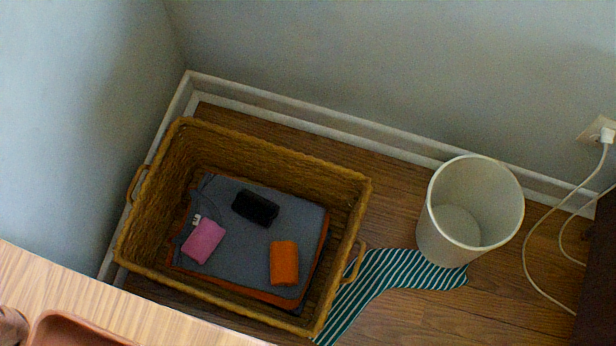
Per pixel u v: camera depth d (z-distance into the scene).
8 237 0.796
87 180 1.015
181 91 1.322
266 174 1.278
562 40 0.817
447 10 0.854
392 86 1.123
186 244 1.168
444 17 0.872
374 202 1.326
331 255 1.279
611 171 1.126
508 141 1.169
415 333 1.230
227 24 1.096
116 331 0.434
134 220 1.129
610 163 1.098
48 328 0.425
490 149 1.229
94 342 0.425
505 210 1.145
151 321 0.437
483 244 1.250
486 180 1.159
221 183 1.269
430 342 1.223
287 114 1.367
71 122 0.895
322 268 1.270
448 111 1.141
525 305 1.247
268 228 1.238
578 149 1.096
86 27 0.844
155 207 1.201
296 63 1.158
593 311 1.008
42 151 0.832
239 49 1.175
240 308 1.051
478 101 1.067
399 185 1.339
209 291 1.253
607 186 1.193
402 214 1.317
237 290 1.209
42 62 0.757
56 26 0.760
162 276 1.075
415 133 1.278
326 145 1.371
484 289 1.260
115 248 1.086
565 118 1.012
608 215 1.082
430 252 1.212
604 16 0.729
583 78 0.882
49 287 0.444
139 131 1.184
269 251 1.222
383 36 0.976
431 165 1.343
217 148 1.247
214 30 1.132
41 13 0.712
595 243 1.108
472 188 1.216
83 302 0.441
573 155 1.125
